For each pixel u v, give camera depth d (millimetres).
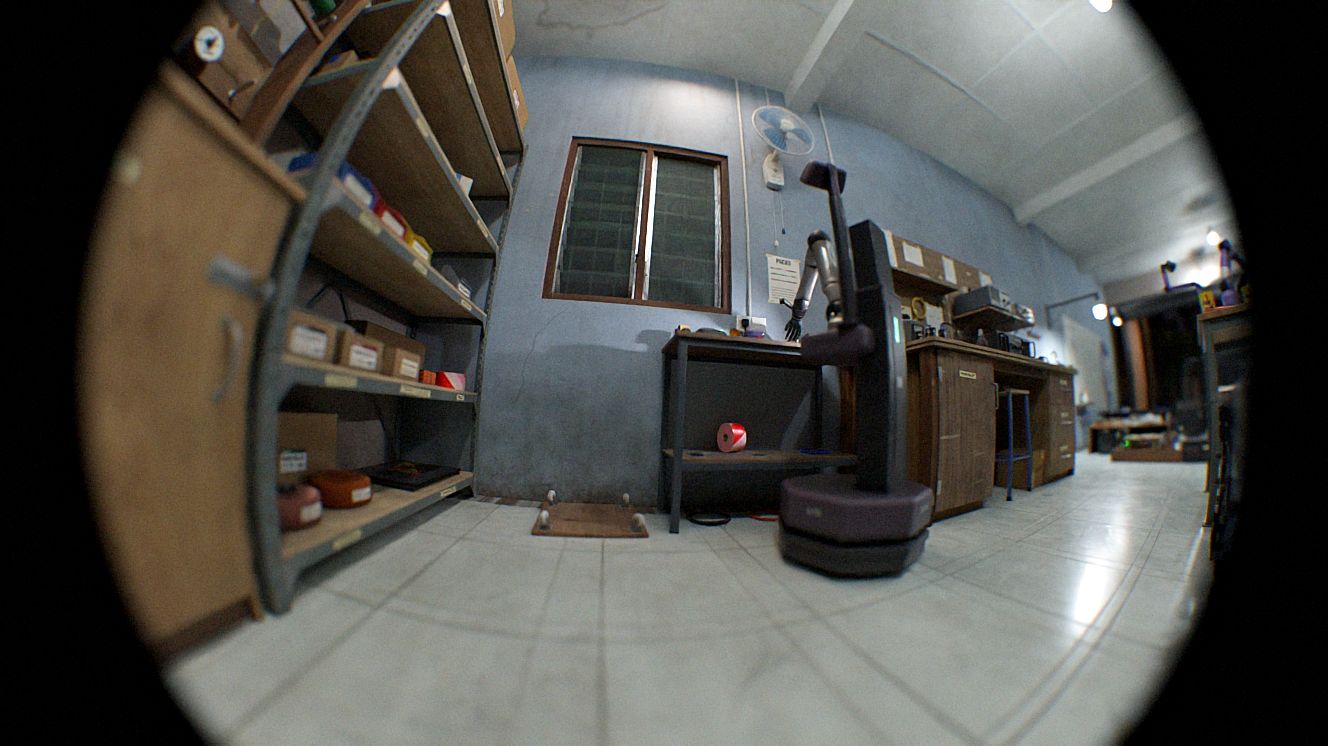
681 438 1337
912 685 351
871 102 2121
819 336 1061
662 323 1812
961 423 1234
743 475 1781
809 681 425
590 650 526
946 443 1203
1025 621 392
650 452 1718
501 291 1693
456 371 1603
